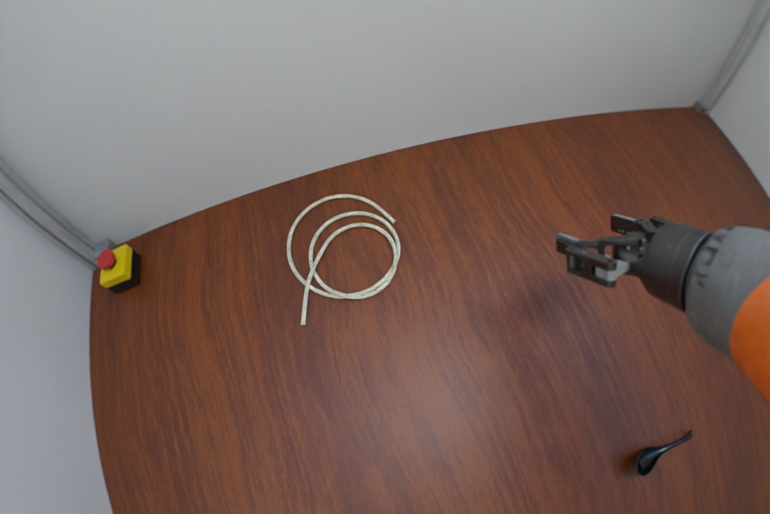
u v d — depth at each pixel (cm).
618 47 53.9
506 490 40.3
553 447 42.7
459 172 63.7
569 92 64.2
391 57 46.4
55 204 40.5
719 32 49.5
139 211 53.1
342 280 54.1
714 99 72.9
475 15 42.8
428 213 59.6
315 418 45.0
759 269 13.6
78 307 47.5
